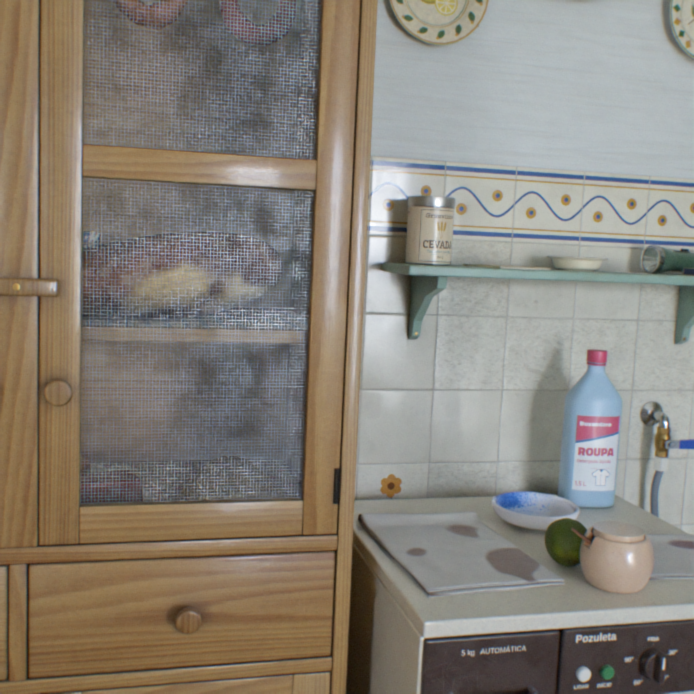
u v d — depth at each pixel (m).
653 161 1.796
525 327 1.768
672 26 1.740
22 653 1.141
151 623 1.178
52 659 1.151
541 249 1.755
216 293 1.223
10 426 1.102
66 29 1.061
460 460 1.769
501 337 1.758
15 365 1.094
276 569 1.212
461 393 1.752
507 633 1.161
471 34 1.669
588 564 1.258
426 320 1.714
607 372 1.826
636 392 1.849
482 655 1.151
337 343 1.193
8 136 1.060
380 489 1.735
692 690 1.241
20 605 1.133
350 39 1.146
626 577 1.231
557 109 1.730
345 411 1.208
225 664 1.214
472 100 1.685
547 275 1.580
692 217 1.830
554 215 1.753
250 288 1.248
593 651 1.192
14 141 1.062
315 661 1.243
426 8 1.635
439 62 1.660
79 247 1.096
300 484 1.477
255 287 1.168
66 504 1.131
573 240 1.770
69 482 1.128
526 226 1.741
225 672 1.212
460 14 1.650
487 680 1.158
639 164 1.789
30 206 1.076
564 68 1.723
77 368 1.113
